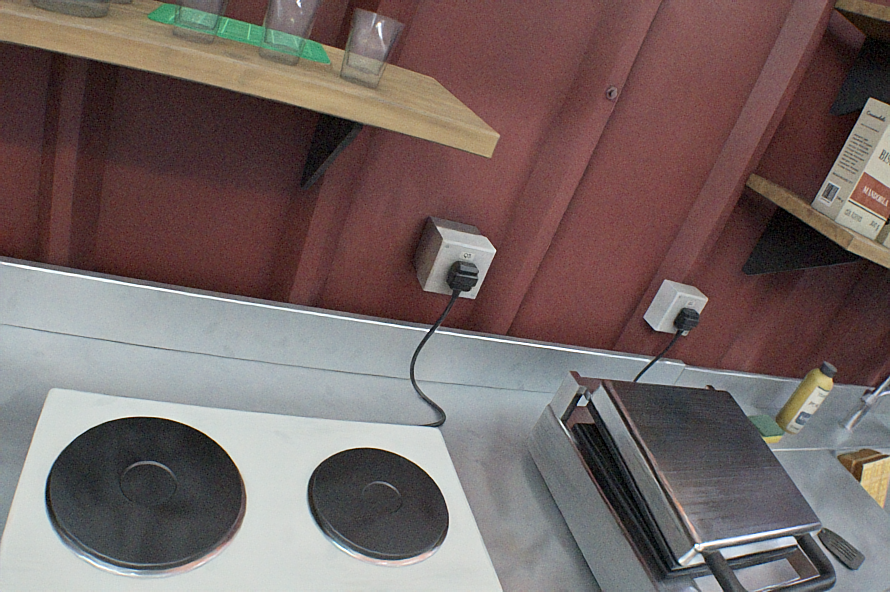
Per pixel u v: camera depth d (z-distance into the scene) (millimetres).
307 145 761
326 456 645
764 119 906
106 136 674
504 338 970
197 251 797
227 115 711
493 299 962
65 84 594
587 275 1022
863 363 1530
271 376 833
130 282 730
